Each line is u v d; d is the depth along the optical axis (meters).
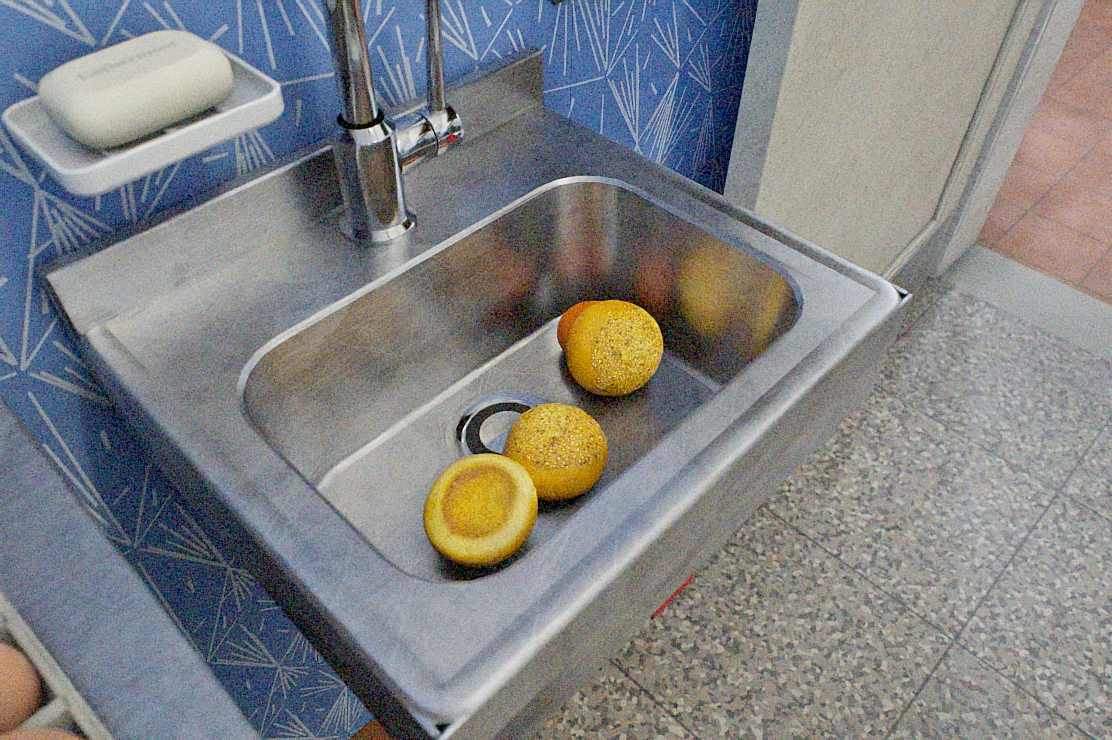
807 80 0.823
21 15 0.421
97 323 0.519
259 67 0.527
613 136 0.838
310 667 0.946
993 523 1.473
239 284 0.550
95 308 0.513
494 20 0.647
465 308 0.626
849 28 0.879
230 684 0.851
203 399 0.481
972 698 1.260
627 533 0.419
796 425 0.504
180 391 0.485
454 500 0.539
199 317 0.528
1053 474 1.547
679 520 0.432
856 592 1.379
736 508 0.512
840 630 1.333
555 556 0.412
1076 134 2.364
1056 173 2.228
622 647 1.312
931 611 1.357
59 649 0.359
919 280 1.841
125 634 0.364
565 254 0.675
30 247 0.483
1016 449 1.587
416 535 0.562
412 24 0.594
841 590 1.382
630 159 0.653
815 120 0.900
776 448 0.498
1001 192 2.167
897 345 1.777
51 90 0.397
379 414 0.610
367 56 0.504
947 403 1.666
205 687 0.348
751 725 1.230
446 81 0.644
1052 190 2.174
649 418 0.634
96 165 0.387
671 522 0.427
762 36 0.768
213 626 0.783
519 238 0.634
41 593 0.377
